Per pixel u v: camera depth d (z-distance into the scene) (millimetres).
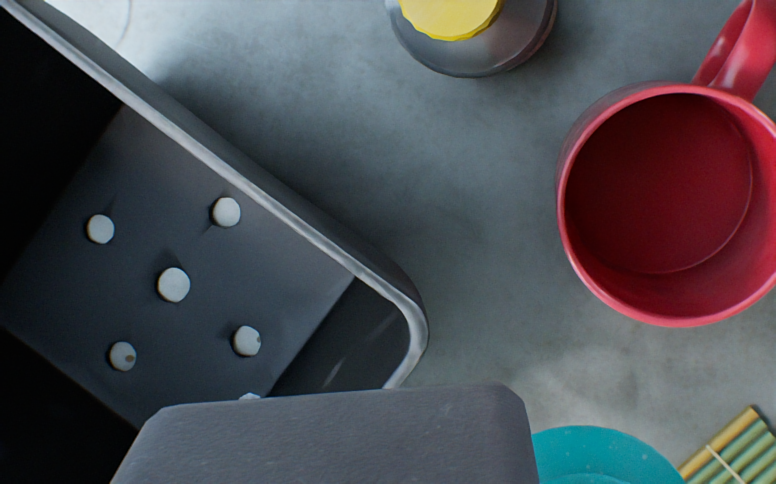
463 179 532
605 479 166
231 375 550
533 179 529
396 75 530
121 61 433
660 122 516
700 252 520
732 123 513
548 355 537
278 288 543
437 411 99
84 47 385
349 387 435
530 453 93
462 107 529
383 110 533
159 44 541
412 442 94
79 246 552
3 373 540
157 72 543
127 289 552
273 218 539
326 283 539
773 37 431
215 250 545
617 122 518
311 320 542
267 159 541
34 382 547
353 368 451
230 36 537
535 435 173
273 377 548
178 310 550
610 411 536
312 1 531
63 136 523
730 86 433
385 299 478
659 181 518
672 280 506
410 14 383
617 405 536
